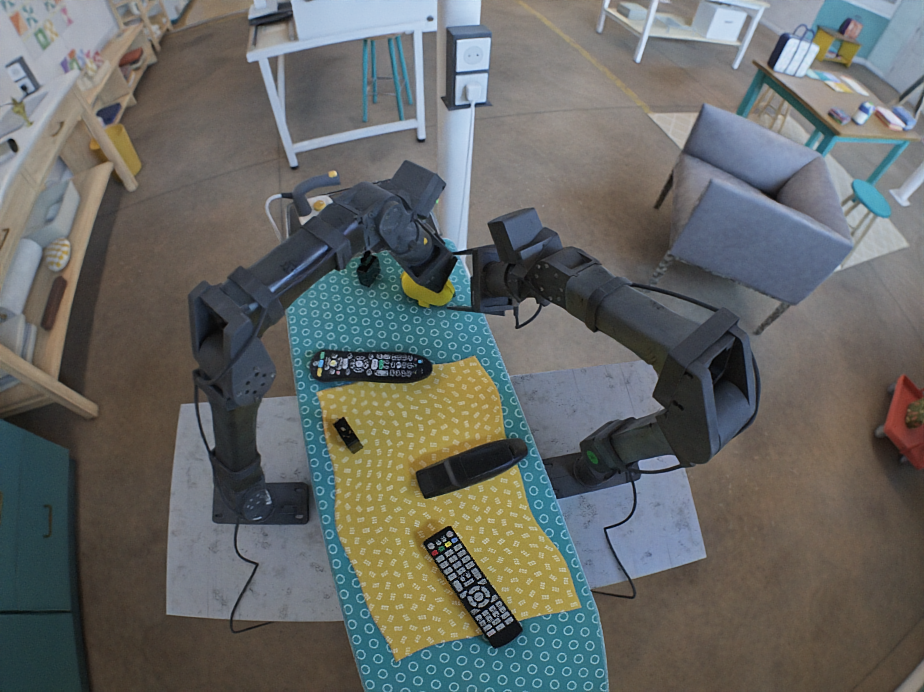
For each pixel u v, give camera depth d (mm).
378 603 565
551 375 831
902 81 4231
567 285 484
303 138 2525
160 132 2658
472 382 747
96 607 1177
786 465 1544
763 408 1679
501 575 591
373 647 532
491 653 532
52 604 1005
